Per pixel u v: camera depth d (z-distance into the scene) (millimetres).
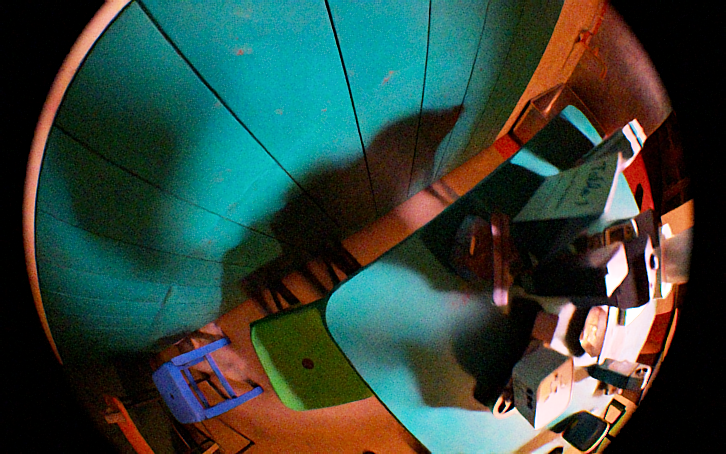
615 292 86
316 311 474
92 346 255
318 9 146
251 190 355
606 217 179
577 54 444
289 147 323
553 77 596
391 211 975
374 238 956
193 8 74
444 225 220
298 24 154
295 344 462
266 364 452
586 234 184
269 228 507
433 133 542
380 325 204
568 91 718
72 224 99
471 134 696
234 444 713
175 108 151
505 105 614
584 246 181
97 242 161
